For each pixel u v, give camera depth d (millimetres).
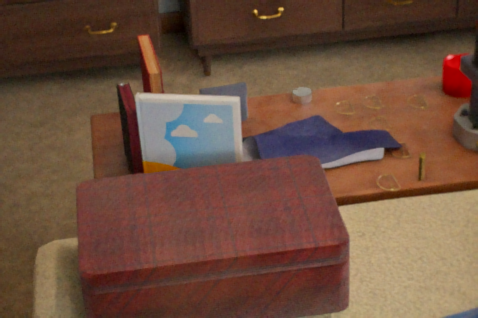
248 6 3766
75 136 3647
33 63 3792
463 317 1881
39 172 3467
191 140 2301
